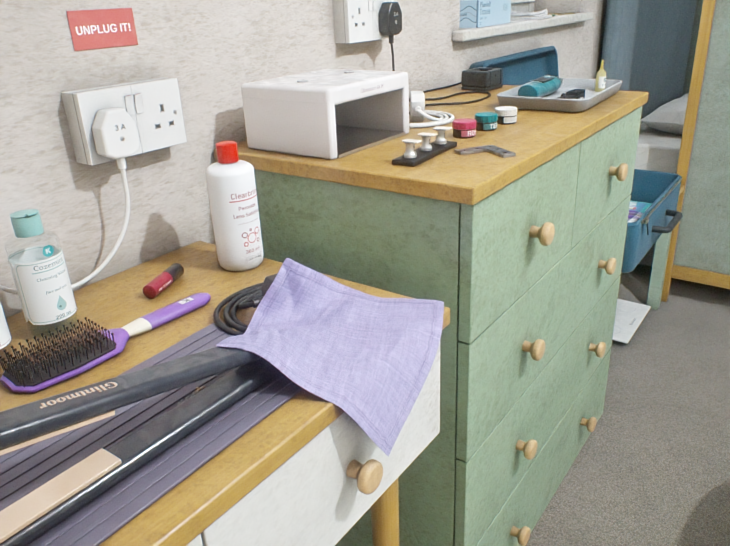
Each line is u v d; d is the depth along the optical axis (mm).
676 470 1531
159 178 897
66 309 698
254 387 580
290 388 588
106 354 649
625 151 1260
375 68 1259
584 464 1562
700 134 2081
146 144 830
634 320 2166
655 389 1837
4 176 725
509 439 1027
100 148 764
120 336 679
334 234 887
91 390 460
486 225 782
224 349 562
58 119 763
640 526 1378
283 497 549
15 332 718
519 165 814
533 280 966
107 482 467
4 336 647
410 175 777
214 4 913
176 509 458
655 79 2844
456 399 865
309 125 862
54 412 424
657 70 2840
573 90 1192
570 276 1123
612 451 1601
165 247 930
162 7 846
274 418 553
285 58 1051
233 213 814
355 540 1113
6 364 654
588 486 1493
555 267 1042
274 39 1022
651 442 1627
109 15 787
